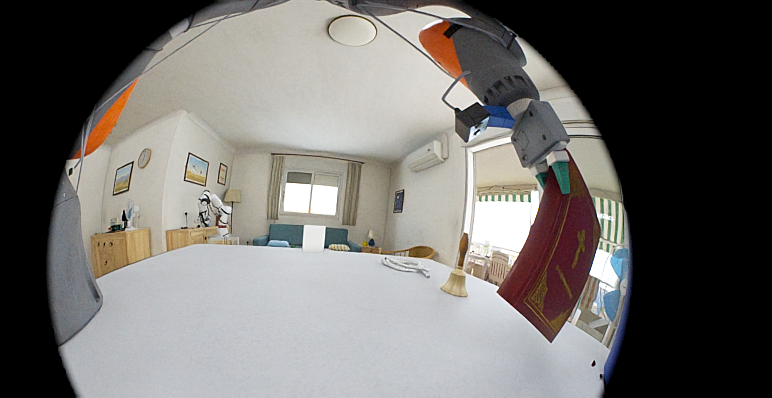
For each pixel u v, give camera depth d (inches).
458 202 68.34
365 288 14.98
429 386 5.01
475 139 49.62
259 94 49.76
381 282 17.08
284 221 140.78
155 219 54.18
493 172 89.31
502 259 85.71
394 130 80.49
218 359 5.15
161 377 3.19
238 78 35.05
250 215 134.62
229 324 7.48
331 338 7.81
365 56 29.23
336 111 68.59
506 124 3.80
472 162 58.67
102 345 2.11
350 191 139.39
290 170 131.03
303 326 8.51
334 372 5.74
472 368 5.58
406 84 40.45
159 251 58.53
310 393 4.68
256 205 133.37
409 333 8.60
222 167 104.65
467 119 4.42
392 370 5.96
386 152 114.79
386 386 5.16
